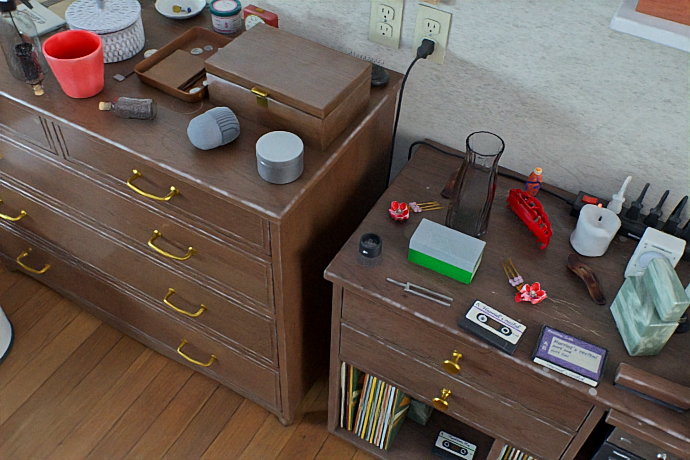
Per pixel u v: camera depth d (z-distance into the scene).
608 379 1.068
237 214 1.190
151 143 1.207
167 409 1.783
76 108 1.268
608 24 1.135
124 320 1.797
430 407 1.620
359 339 1.319
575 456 1.265
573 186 1.384
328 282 1.515
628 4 0.886
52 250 1.738
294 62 1.228
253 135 1.232
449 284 1.189
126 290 1.659
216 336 1.565
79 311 1.986
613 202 1.268
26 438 1.713
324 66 1.223
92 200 1.440
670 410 1.034
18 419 1.747
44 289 2.036
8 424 1.736
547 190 1.352
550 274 1.213
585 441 1.287
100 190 1.392
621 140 1.262
